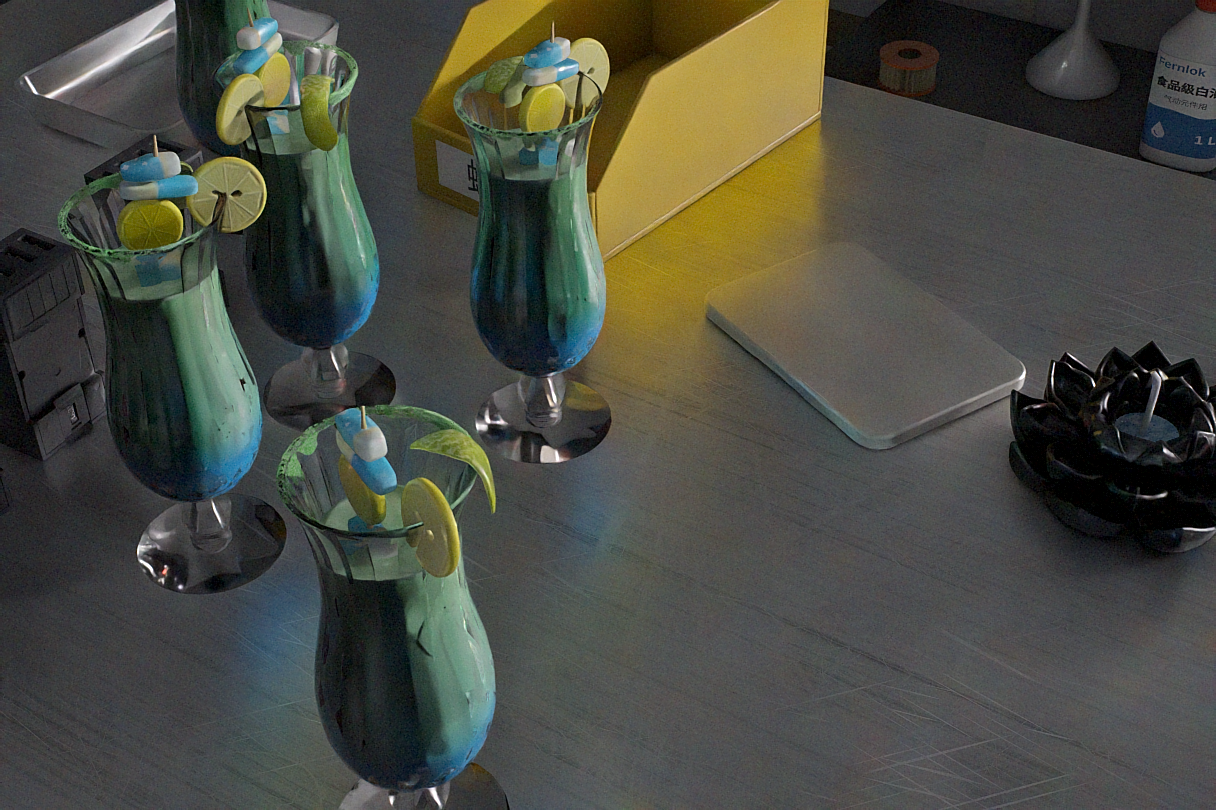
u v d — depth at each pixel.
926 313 0.695
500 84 0.575
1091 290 0.718
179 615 0.577
